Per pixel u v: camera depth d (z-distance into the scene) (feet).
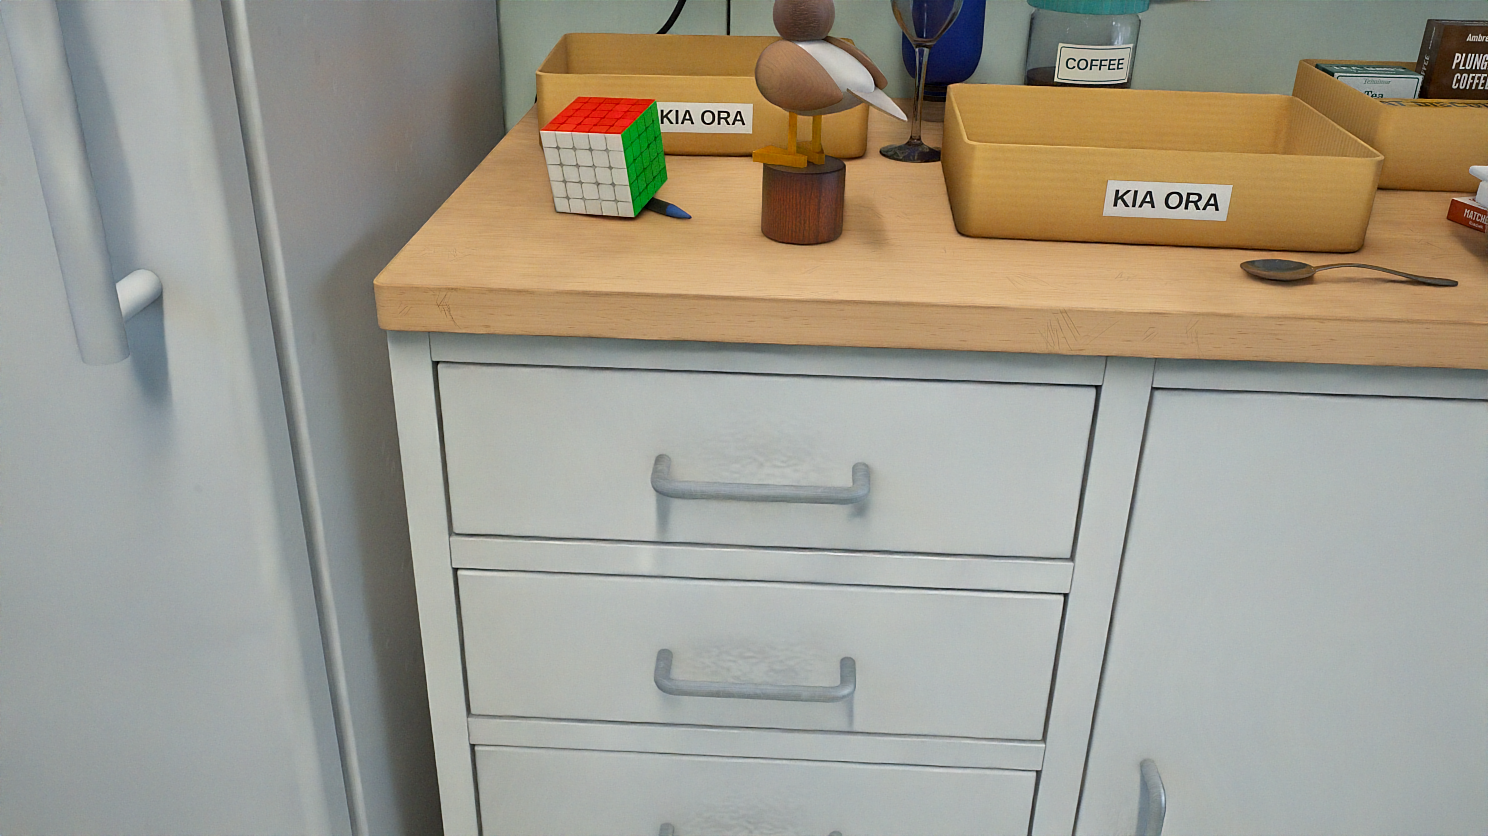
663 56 3.907
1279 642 2.819
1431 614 2.768
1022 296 2.479
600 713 2.998
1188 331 2.436
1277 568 2.735
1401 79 3.533
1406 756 2.942
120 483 2.347
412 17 3.111
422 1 3.188
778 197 2.705
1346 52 4.011
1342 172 2.667
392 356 2.612
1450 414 2.557
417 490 2.751
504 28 4.101
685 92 3.318
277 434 2.384
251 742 2.610
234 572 2.424
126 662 2.533
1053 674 2.923
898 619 2.840
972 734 2.974
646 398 2.627
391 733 3.160
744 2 4.030
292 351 2.451
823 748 3.013
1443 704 2.872
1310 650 2.825
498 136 4.049
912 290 2.497
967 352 2.547
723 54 3.905
